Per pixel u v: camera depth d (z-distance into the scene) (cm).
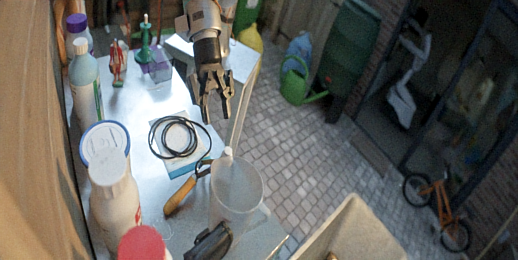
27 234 10.2
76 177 47.6
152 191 55.1
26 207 11.2
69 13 65.4
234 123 110.6
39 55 26.9
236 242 55.3
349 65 239.9
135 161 58.3
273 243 58.7
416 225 221.1
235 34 291.6
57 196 22.9
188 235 51.8
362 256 114.2
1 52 10.6
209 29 53.3
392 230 203.9
